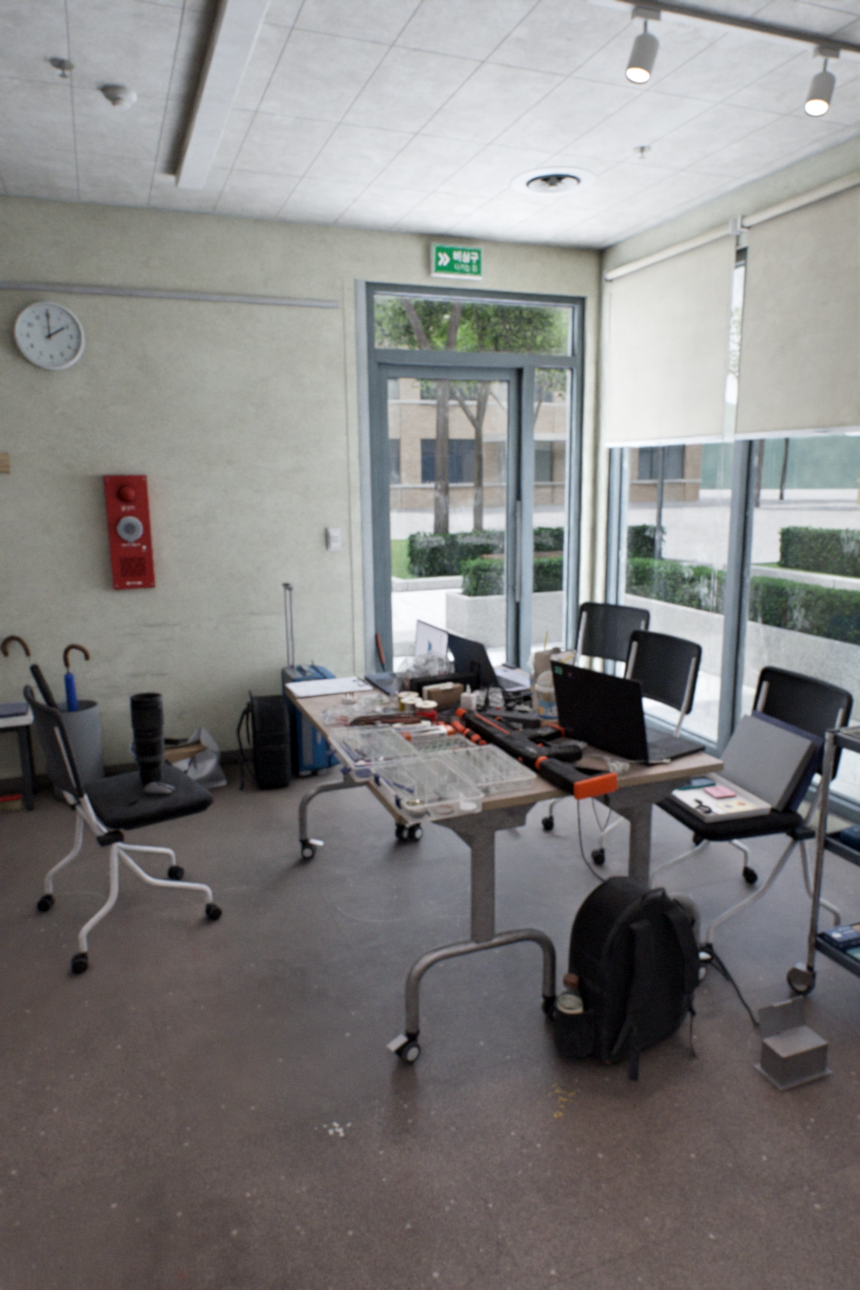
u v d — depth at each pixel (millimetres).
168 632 4373
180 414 4201
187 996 2555
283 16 2334
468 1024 2409
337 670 4746
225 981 2628
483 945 2276
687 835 3634
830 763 2361
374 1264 1681
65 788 2680
